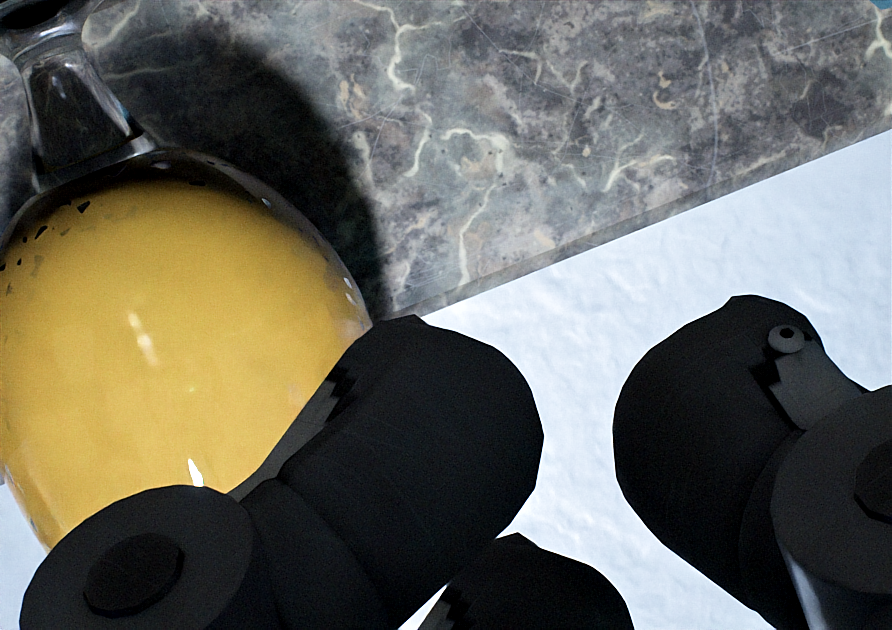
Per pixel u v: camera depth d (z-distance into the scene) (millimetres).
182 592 134
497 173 527
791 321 154
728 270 553
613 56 529
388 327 149
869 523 133
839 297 557
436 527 141
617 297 551
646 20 529
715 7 531
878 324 558
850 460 138
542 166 528
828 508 135
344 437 141
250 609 134
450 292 528
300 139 522
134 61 517
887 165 556
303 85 521
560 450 551
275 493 139
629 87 529
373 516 139
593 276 550
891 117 537
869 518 134
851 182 556
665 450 149
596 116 529
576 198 529
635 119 530
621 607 161
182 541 138
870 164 556
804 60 533
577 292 550
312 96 522
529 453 146
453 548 143
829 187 555
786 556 135
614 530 554
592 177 530
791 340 150
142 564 137
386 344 147
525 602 157
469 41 525
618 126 530
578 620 157
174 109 519
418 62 524
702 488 146
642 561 555
